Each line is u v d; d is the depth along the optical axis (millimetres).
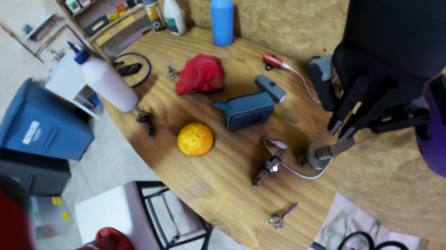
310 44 287
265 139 262
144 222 277
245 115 210
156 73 371
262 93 219
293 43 323
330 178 213
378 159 335
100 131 1303
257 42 407
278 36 337
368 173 430
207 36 441
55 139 756
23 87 386
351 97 75
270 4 261
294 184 219
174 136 279
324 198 198
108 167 1108
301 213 194
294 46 329
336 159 227
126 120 308
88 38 797
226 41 386
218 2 265
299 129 265
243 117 214
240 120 223
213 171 244
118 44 1399
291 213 197
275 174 232
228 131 275
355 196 665
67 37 743
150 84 353
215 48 400
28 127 454
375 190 444
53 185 813
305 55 327
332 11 173
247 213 207
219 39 379
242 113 208
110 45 1304
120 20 900
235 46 399
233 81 331
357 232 551
